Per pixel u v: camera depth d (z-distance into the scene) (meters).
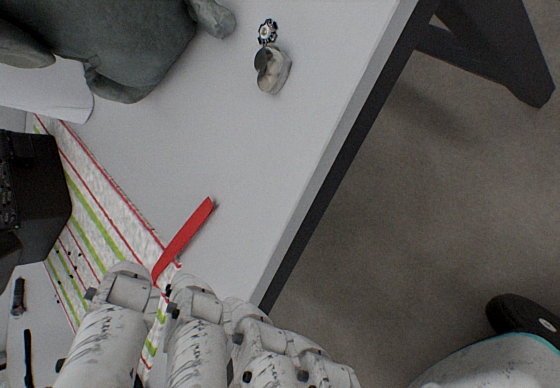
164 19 0.270
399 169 0.924
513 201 0.756
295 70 0.242
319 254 1.119
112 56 0.281
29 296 0.818
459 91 0.815
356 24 0.209
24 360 0.838
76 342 0.066
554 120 0.701
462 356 0.590
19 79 0.434
